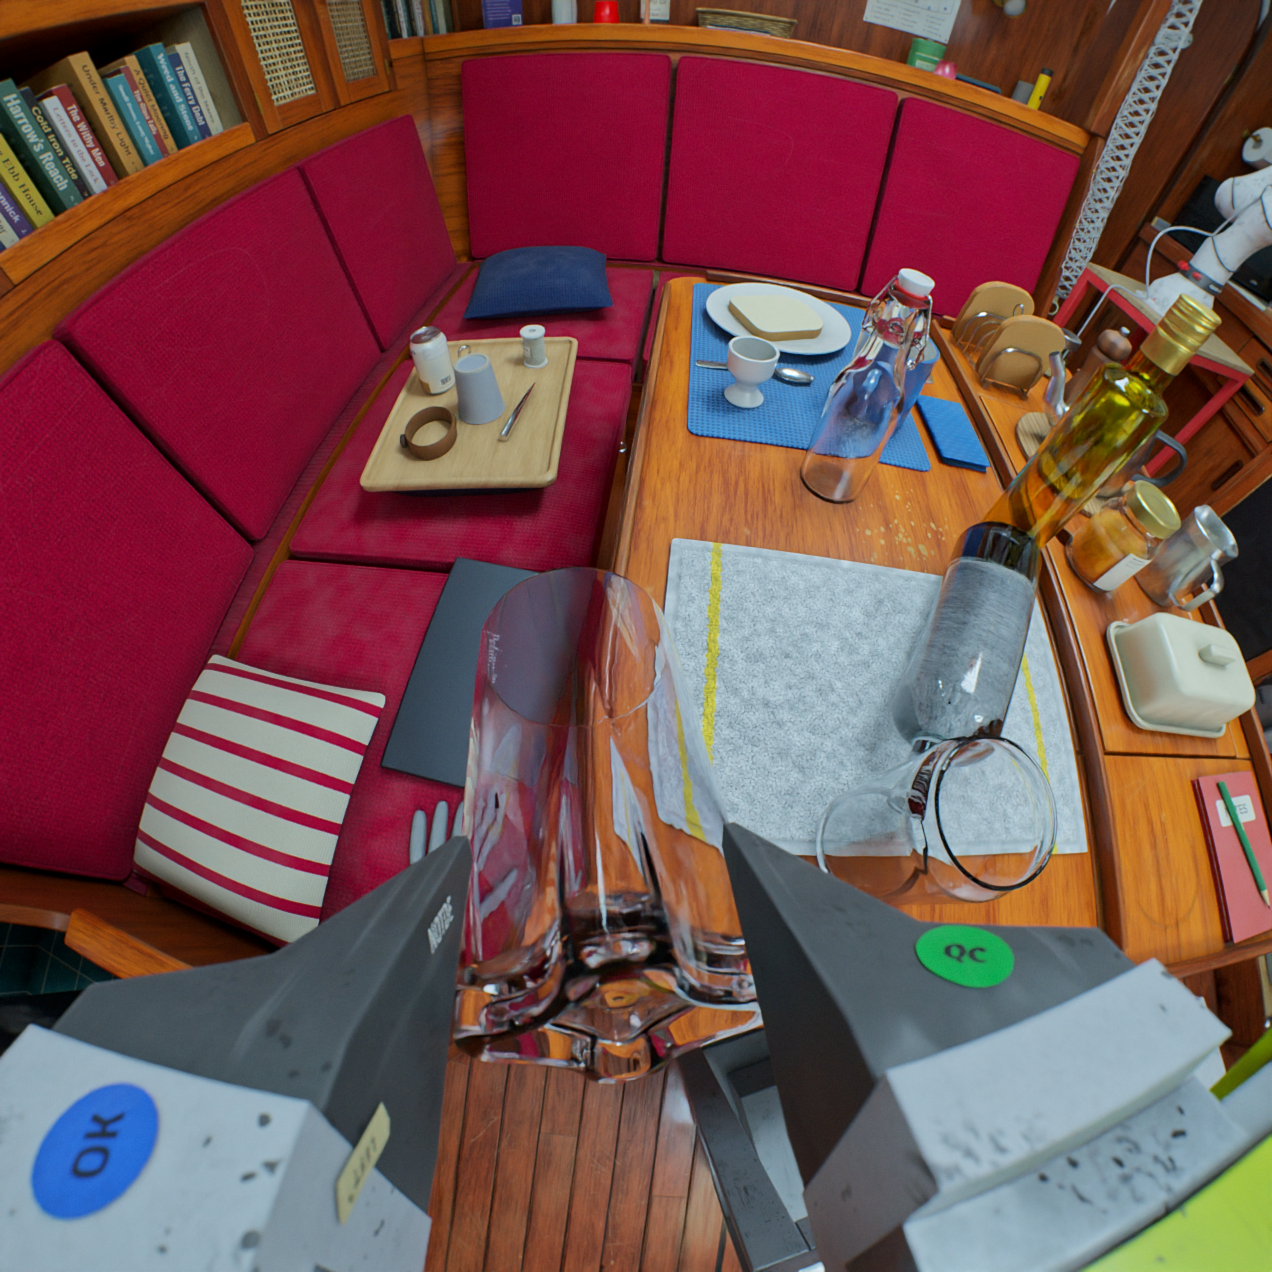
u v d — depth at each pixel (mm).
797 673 346
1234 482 909
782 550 400
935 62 809
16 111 219
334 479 830
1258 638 839
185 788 461
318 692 558
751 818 300
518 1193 637
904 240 1080
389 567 777
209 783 466
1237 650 305
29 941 408
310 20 500
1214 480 992
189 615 598
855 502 430
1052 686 344
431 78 891
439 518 778
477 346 899
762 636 359
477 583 694
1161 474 1202
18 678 344
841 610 371
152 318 447
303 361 747
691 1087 474
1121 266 1215
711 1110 405
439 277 1152
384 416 906
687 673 344
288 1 445
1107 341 452
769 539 405
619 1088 749
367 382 960
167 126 412
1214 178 816
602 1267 568
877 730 327
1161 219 998
